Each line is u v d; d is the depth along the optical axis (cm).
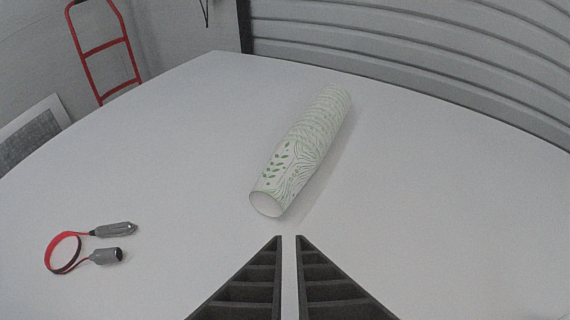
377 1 69.0
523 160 44.1
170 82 79.2
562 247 26.6
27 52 96.8
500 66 58.1
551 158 44.0
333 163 46.1
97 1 122.6
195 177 44.7
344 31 82.1
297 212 38.3
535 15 41.6
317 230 35.7
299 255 12.5
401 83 81.5
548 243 28.1
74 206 39.6
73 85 132.5
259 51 107.3
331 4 78.5
